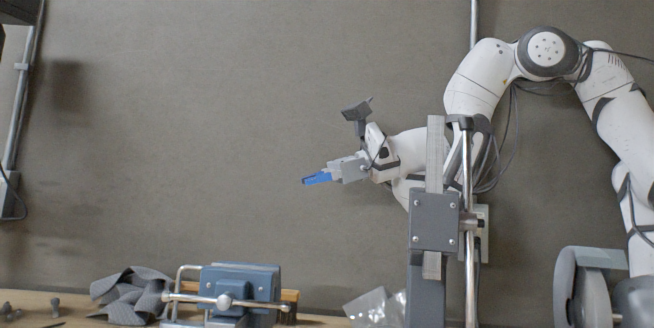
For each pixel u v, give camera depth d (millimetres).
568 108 1352
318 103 1393
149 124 1409
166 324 1051
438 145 881
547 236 1293
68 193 1385
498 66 1217
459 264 1291
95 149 1404
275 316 1053
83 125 1420
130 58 1450
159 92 1426
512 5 1416
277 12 1452
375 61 1407
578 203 1304
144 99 1424
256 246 1329
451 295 1278
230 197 1357
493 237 1299
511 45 1246
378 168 1168
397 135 1237
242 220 1344
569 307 935
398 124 1369
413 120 1369
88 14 1484
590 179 1314
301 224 1333
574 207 1303
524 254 1287
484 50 1233
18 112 1417
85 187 1385
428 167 874
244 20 1453
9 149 1395
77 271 1343
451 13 1422
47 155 1409
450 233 835
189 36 1453
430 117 891
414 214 844
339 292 1295
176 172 1379
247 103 1405
